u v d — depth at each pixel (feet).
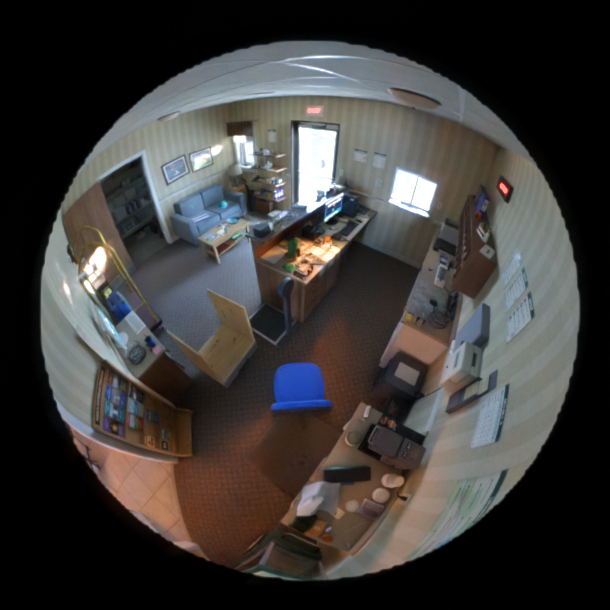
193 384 7.569
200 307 9.903
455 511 1.403
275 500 5.279
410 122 7.088
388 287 11.139
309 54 1.039
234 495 5.251
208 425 6.672
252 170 13.916
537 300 2.069
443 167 7.776
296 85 3.998
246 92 4.908
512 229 3.626
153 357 5.587
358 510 3.093
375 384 7.904
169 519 4.031
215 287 10.739
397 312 10.115
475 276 4.778
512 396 1.901
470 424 2.576
